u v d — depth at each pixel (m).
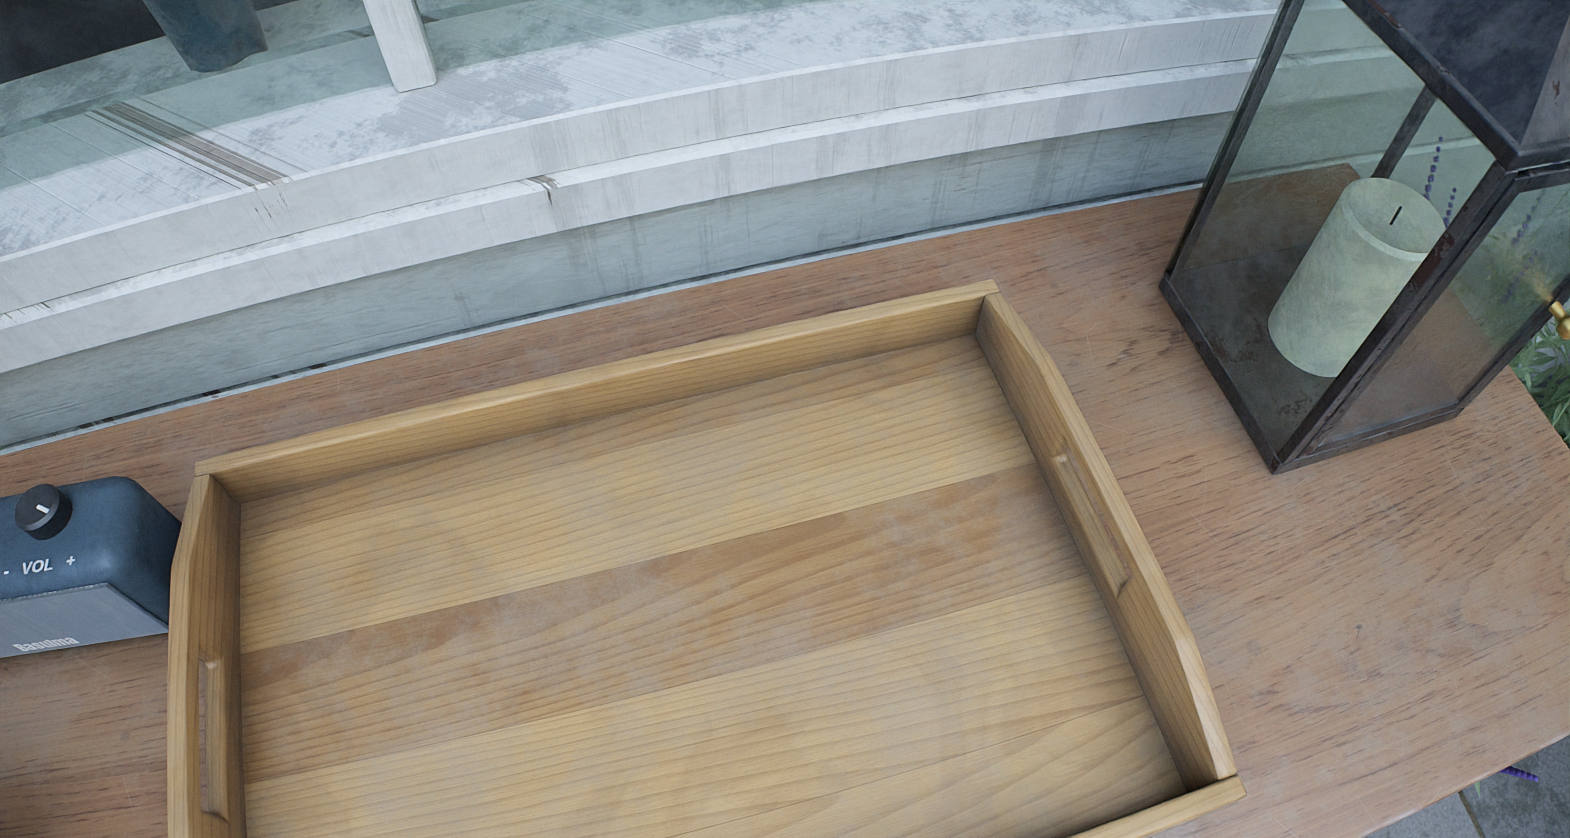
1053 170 0.647
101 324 0.503
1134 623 0.445
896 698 0.451
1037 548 0.493
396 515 0.504
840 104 0.545
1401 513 0.511
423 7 0.663
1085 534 0.480
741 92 0.518
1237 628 0.476
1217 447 0.536
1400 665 0.462
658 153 0.538
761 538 0.497
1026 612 0.474
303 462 0.493
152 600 0.441
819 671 0.458
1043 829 0.416
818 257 0.664
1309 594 0.485
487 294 0.599
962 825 0.417
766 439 0.530
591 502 0.508
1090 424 0.545
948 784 0.428
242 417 0.549
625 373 0.511
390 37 0.481
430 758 0.433
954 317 0.550
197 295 0.510
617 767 0.432
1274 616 0.479
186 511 0.456
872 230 0.651
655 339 0.579
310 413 0.551
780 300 0.595
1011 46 0.540
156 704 0.451
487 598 0.478
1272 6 0.566
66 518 0.416
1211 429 0.543
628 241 0.596
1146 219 0.636
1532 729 0.439
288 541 0.494
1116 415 0.548
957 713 0.446
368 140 0.491
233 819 0.402
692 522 0.502
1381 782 0.429
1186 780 0.422
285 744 0.434
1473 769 0.429
